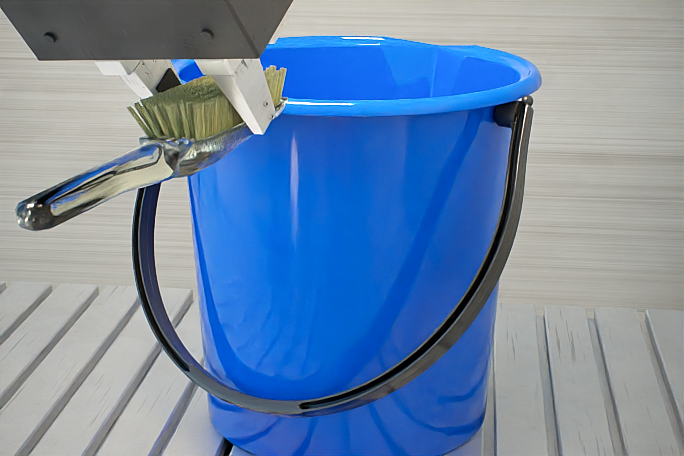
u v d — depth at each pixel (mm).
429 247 822
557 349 1078
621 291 1747
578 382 1013
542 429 932
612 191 1705
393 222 806
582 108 1675
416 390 857
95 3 566
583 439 917
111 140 1752
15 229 1806
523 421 945
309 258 814
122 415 950
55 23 590
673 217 1708
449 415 883
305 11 1672
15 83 1740
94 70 1724
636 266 1734
